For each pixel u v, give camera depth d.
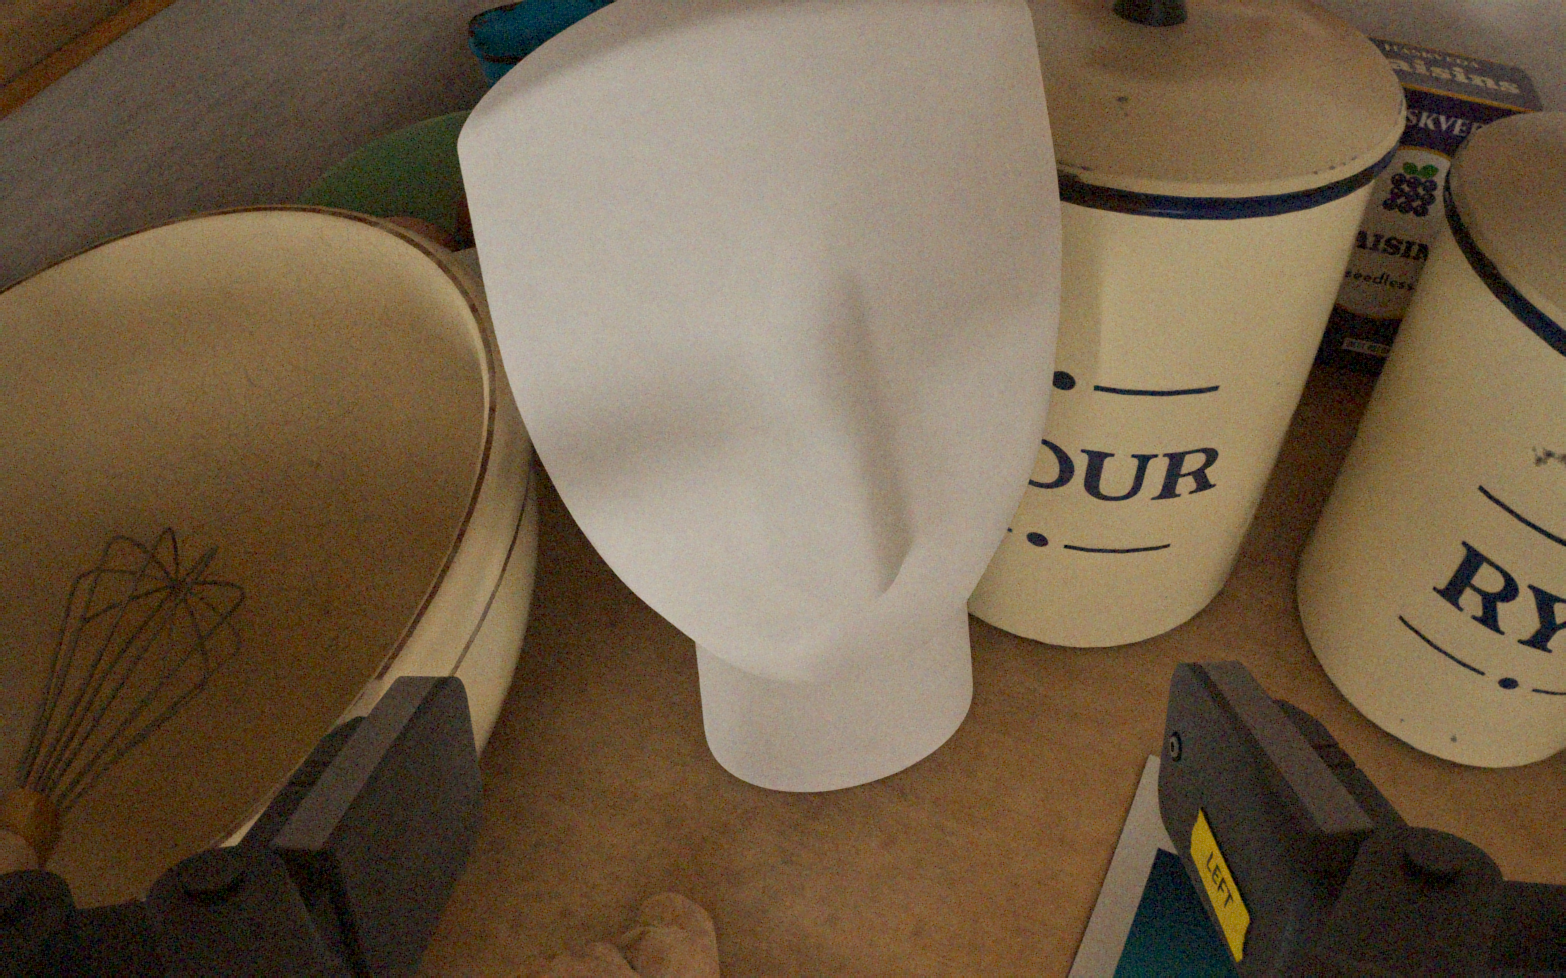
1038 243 0.181
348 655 0.327
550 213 0.154
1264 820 0.090
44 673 0.309
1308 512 0.343
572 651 0.334
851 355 0.167
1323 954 0.060
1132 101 0.198
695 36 0.137
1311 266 0.211
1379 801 0.091
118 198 0.367
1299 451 0.361
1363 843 0.077
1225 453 0.251
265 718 0.314
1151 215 0.193
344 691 0.318
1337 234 0.209
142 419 0.330
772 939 0.268
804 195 0.151
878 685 0.266
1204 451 0.247
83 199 0.353
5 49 0.245
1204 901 0.105
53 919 0.071
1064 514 0.270
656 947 0.201
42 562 0.316
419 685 0.114
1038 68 0.163
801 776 0.287
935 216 0.163
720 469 0.187
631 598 0.345
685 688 0.321
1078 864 0.273
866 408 0.174
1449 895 0.070
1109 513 0.265
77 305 0.303
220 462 0.343
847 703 0.268
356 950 0.087
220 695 0.321
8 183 0.322
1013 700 0.308
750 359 0.169
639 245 0.156
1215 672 0.110
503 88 0.151
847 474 0.177
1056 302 0.194
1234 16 0.217
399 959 0.095
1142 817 0.279
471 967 0.268
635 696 0.321
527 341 0.171
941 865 0.277
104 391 0.322
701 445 0.183
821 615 0.219
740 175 0.147
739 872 0.281
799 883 0.278
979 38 0.151
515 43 0.499
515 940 0.272
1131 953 0.255
